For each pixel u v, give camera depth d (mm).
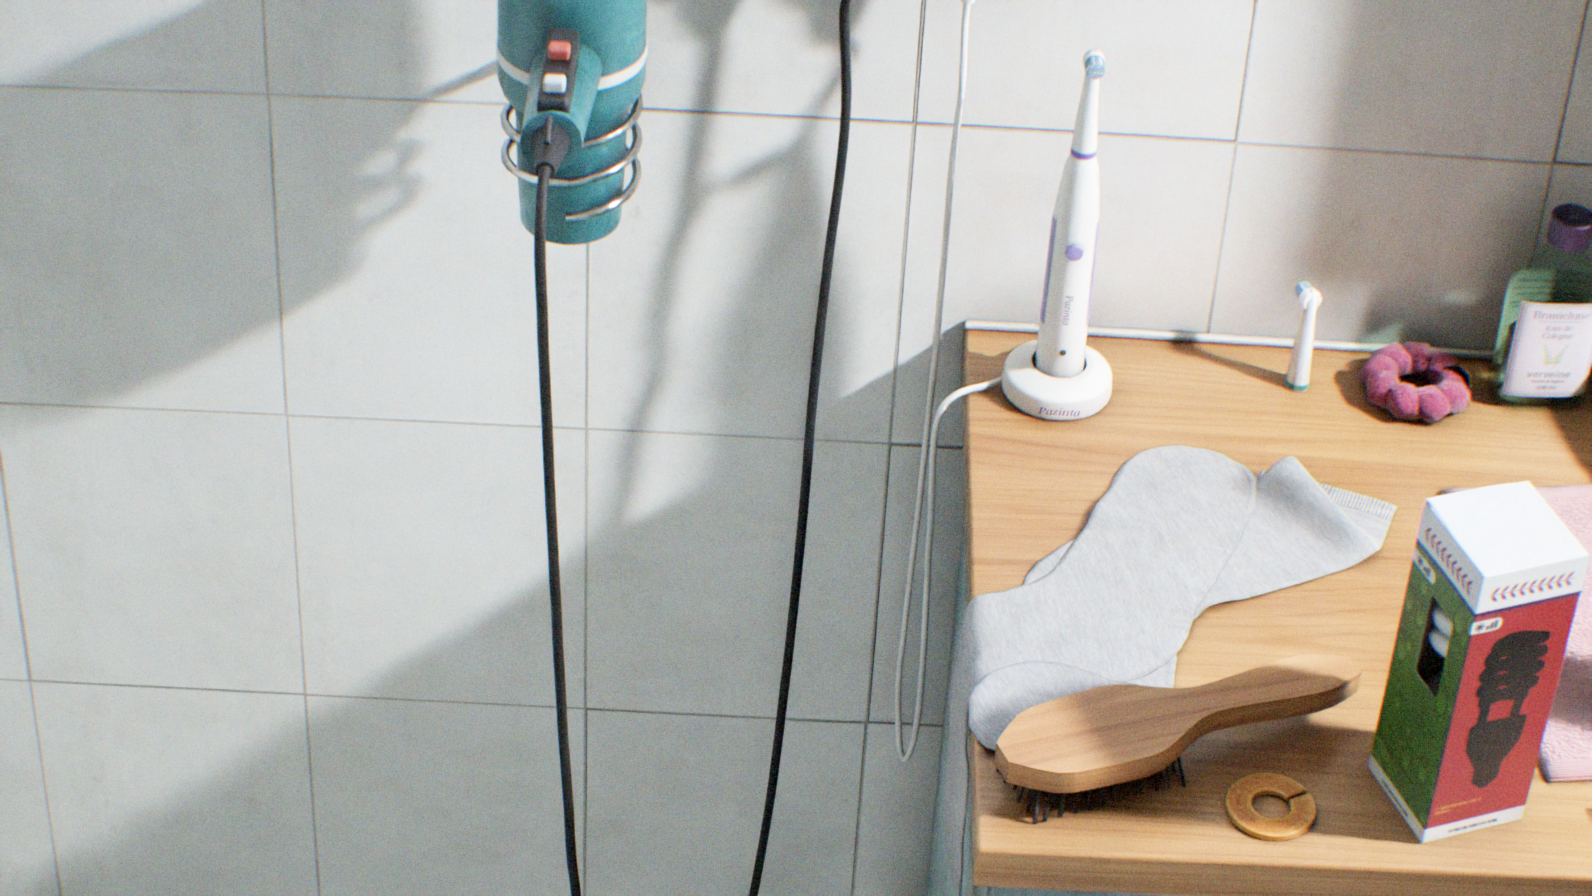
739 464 2254
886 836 2481
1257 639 1950
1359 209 2100
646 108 2069
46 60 2057
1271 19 2011
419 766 2449
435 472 2266
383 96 2069
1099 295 2152
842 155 2045
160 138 2093
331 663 2385
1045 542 2009
